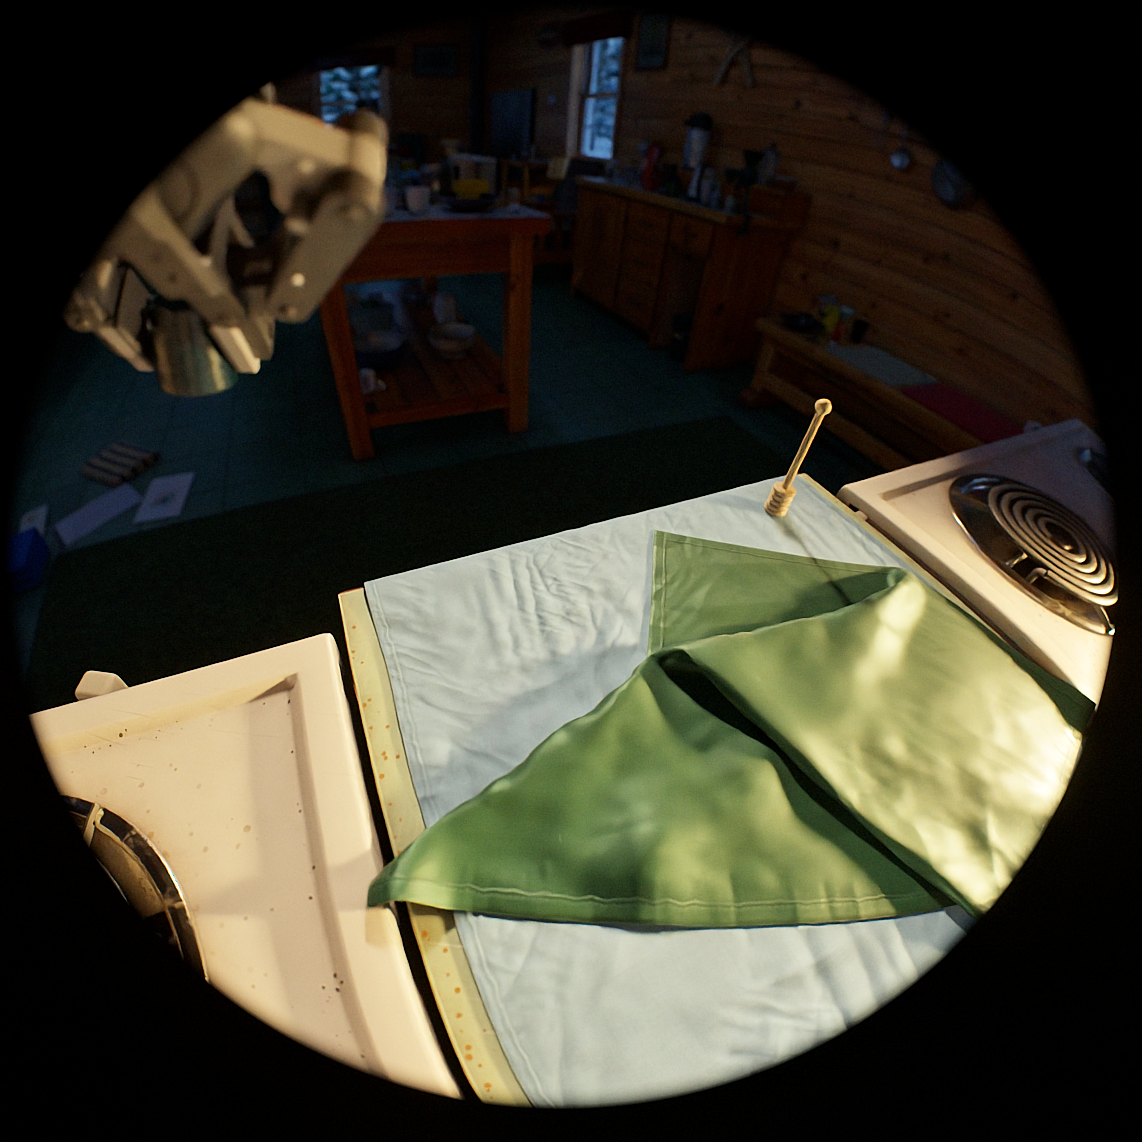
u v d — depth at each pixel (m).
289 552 1.580
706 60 2.566
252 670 0.264
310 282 0.115
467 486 1.914
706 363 2.951
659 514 0.411
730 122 2.625
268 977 0.165
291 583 1.484
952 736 0.271
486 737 0.261
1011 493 0.461
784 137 2.352
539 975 0.184
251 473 1.891
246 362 0.156
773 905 0.207
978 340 1.858
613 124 3.559
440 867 0.205
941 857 0.215
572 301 3.842
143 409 2.239
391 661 0.291
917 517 0.435
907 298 2.087
